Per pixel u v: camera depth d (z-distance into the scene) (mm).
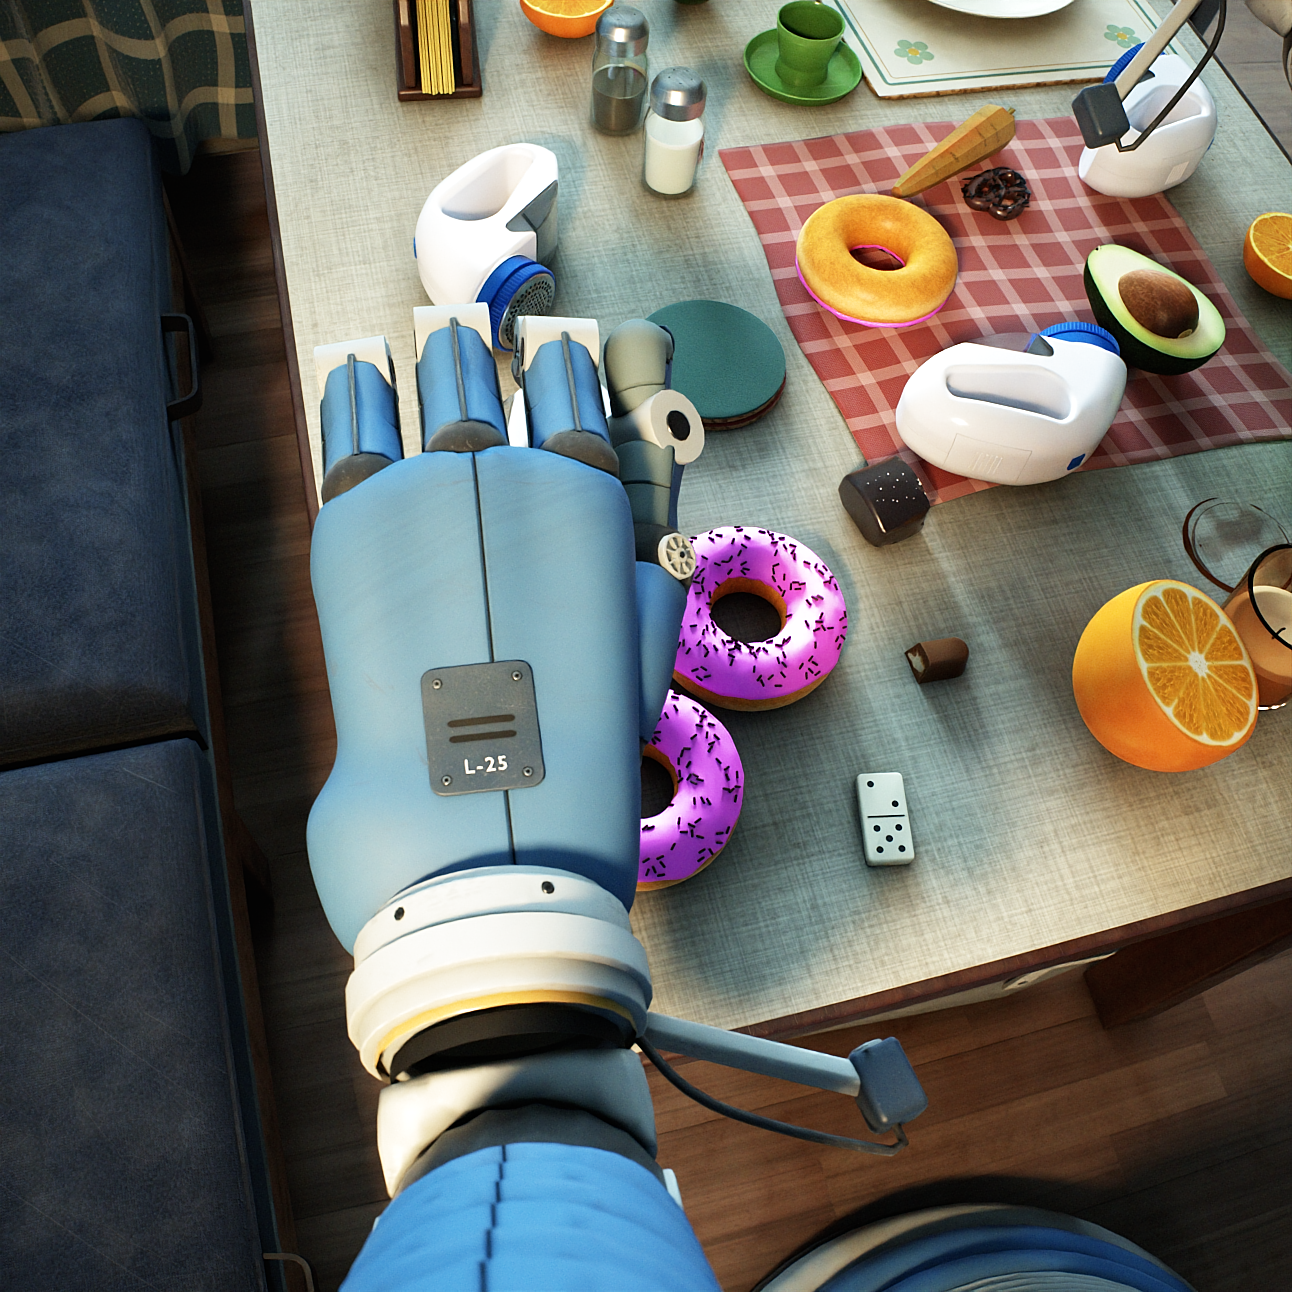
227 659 1458
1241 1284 1227
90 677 969
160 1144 815
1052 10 934
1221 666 625
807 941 603
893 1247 1085
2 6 1365
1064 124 904
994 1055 1320
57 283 1146
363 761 375
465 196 749
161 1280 776
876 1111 381
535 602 392
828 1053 1308
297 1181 1204
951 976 602
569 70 883
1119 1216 1251
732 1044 384
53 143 1238
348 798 371
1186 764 609
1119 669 600
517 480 402
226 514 1549
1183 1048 1339
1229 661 629
